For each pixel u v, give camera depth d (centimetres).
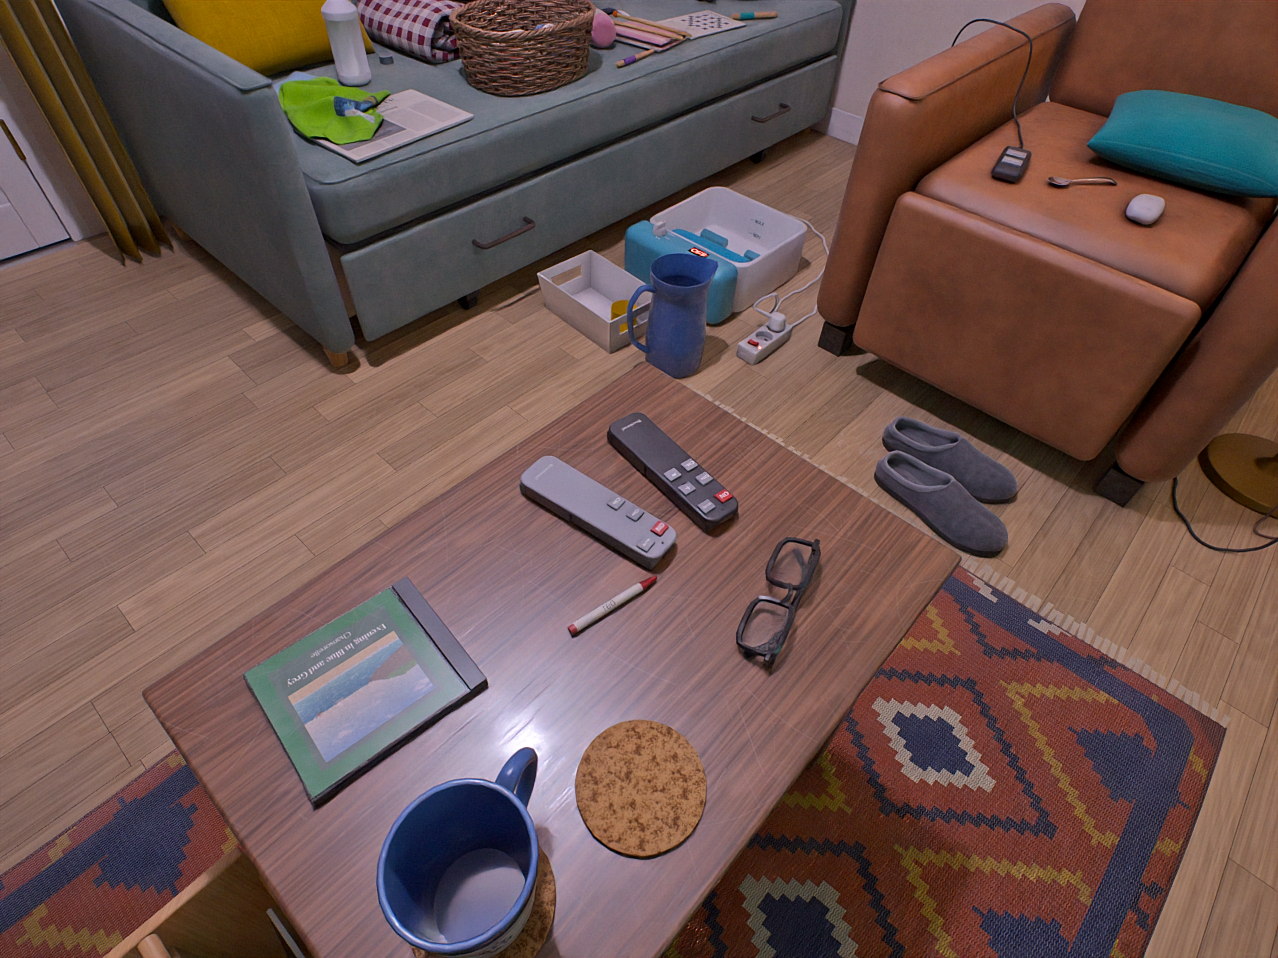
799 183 227.3
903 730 106.8
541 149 157.7
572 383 157.3
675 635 59.6
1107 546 132.9
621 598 60.8
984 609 121.8
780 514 69.0
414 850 41.4
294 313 151.6
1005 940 89.2
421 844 42.0
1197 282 112.7
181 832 93.2
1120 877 94.5
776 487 71.3
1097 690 112.7
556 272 171.9
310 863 47.1
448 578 62.4
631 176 184.7
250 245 146.8
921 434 147.3
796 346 169.9
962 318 134.4
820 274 190.5
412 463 139.2
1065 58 159.5
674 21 193.2
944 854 95.5
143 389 149.9
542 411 150.8
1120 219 121.8
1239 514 139.8
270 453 139.3
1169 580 128.3
